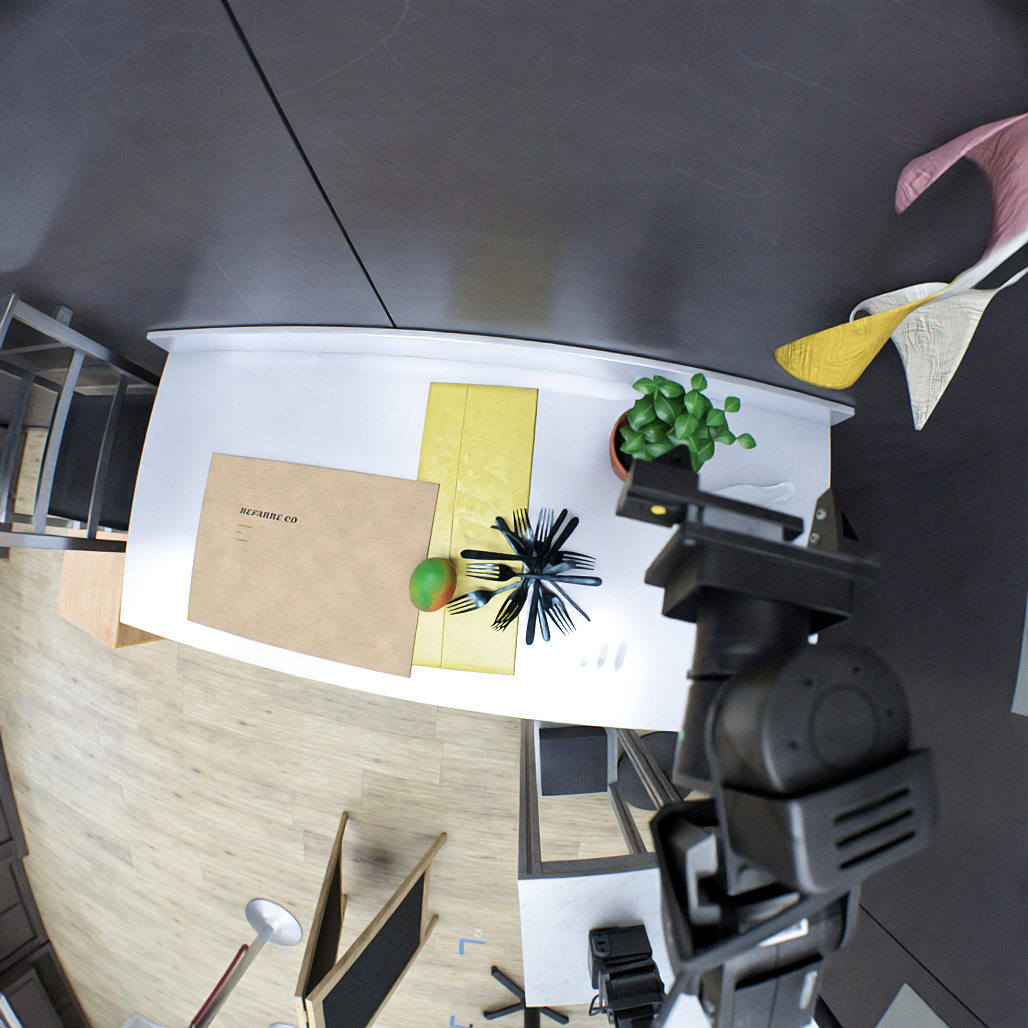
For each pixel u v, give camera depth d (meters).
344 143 0.277
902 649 0.817
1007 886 0.353
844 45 0.134
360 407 0.681
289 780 1.574
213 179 0.298
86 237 0.338
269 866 1.531
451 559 0.662
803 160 0.234
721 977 0.114
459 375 0.686
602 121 0.247
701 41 0.165
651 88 0.210
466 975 1.493
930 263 0.281
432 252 0.435
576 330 0.577
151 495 0.666
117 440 0.833
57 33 0.091
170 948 1.446
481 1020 1.461
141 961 1.418
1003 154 0.134
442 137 0.275
